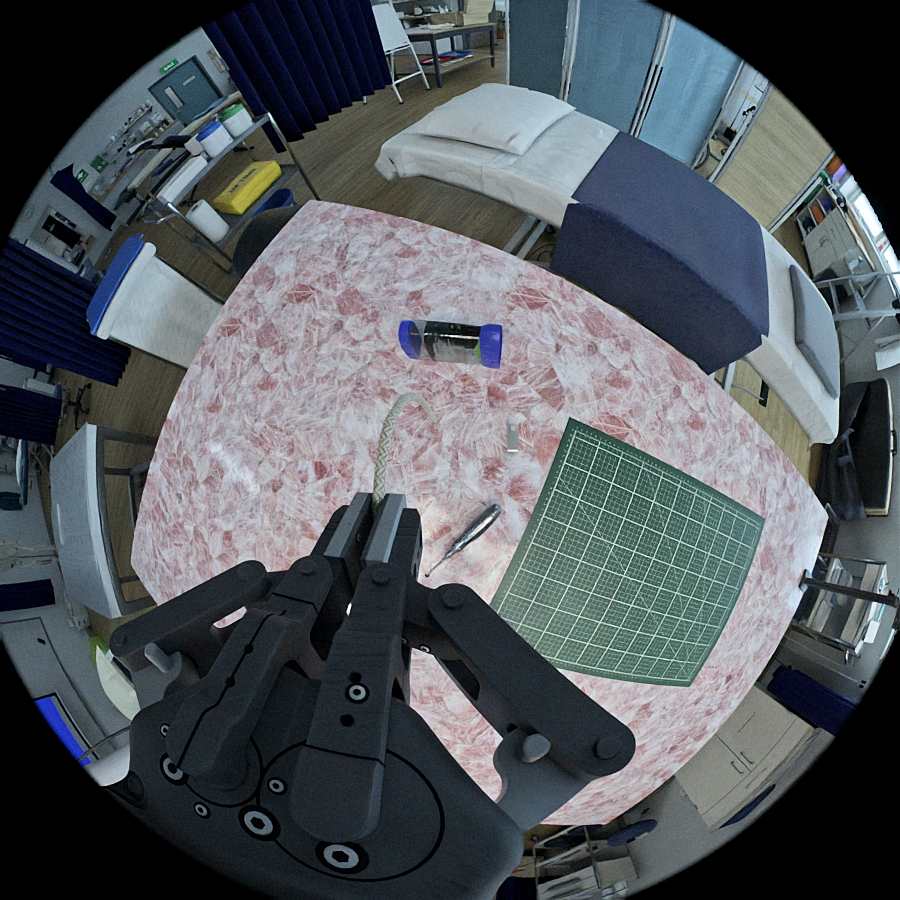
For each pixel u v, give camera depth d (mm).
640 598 482
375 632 58
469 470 543
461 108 549
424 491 546
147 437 954
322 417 579
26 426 746
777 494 462
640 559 492
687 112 635
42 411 931
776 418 1104
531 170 615
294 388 592
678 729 412
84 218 1235
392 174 808
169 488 607
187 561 581
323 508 560
